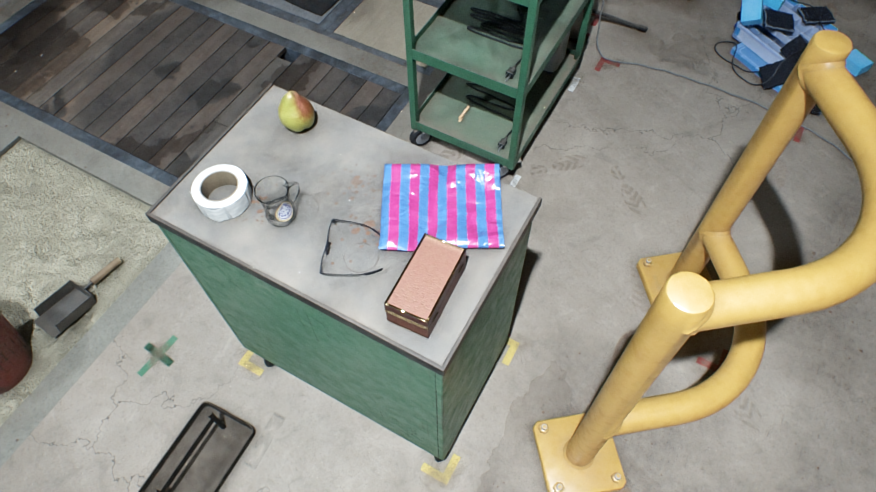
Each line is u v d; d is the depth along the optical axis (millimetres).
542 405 1983
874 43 2848
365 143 1456
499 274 1270
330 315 1243
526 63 1911
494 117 2459
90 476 1883
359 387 1617
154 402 2001
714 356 2064
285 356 1780
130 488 1864
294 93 1405
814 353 2066
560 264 2254
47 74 2796
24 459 1912
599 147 2541
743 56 2776
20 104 2701
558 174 2470
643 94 2694
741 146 2536
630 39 2879
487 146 2381
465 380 1513
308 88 2734
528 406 1982
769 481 1856
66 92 2736
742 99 2673
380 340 1204
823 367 2040
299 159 1433
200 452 1913
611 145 2546
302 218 1346
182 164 2516
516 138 2199
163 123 2634
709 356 2062
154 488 1859
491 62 2115
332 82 2752
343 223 1338
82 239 2357
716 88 2703
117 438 1942
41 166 2544
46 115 2665
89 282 2218
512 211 1350
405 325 1195
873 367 2038
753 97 2678
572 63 2614
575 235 2319
